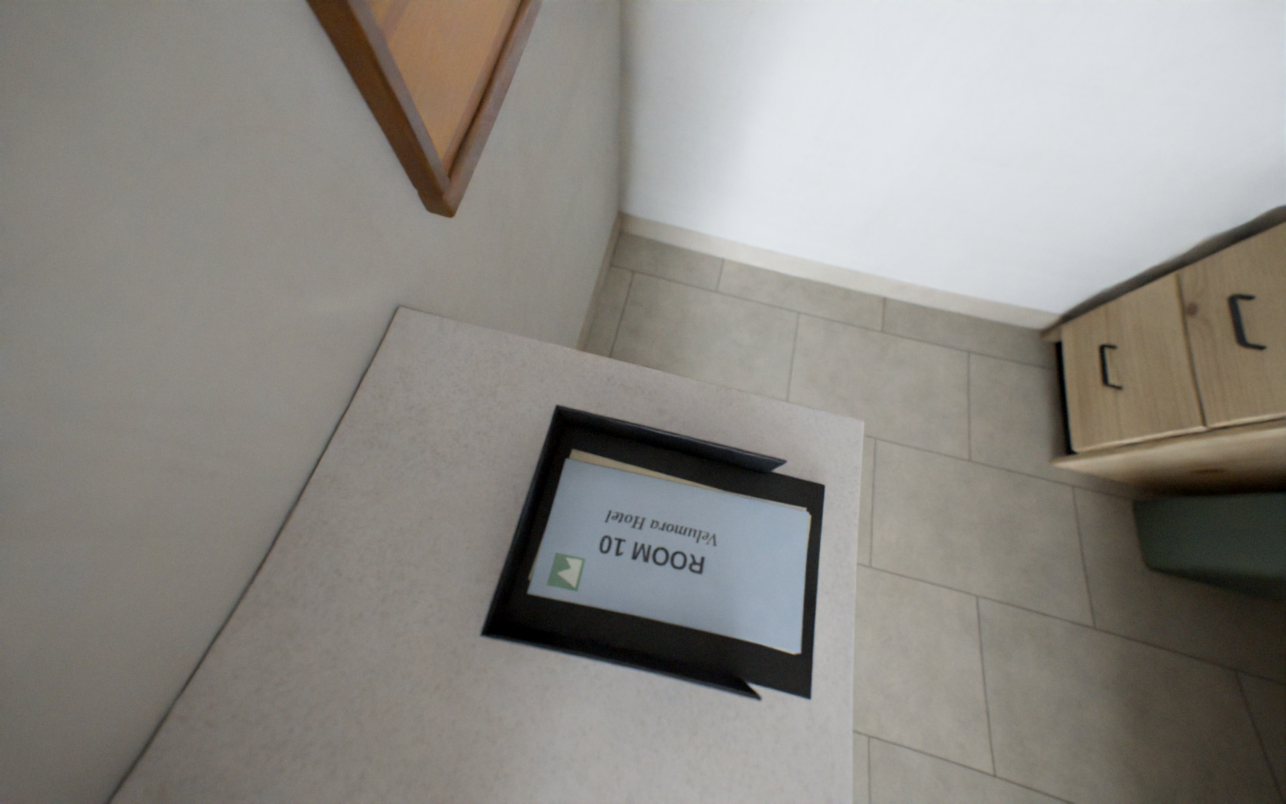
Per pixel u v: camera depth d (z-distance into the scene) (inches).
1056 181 44.57
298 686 12.61
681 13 37.63
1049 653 49.80
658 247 61.28
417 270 17.15
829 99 41.01
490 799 12.25
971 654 48.84
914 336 60.95
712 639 13.78
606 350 55.52
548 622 13.45
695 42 39.16
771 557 14.46
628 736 12.94
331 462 14.42
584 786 12.51
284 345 12.26
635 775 12.69
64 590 9.54
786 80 40.29
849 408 56.52
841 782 13.20
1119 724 48.51
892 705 46.45
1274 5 33.68
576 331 50.12
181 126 9.30
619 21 38.70
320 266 12.78
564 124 30.09
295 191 11.63
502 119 21.31
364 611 13.24
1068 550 53.60
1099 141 41.12
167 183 9.24
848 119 42.23
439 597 13.52
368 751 12.32
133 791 11.87
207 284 10.18
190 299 9.95
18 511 8.62
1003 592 51.26
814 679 13.90
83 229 8.37
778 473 15.70
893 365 59.18
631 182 53.87
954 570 51.42
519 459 15.03
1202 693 50.38
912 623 49.11
